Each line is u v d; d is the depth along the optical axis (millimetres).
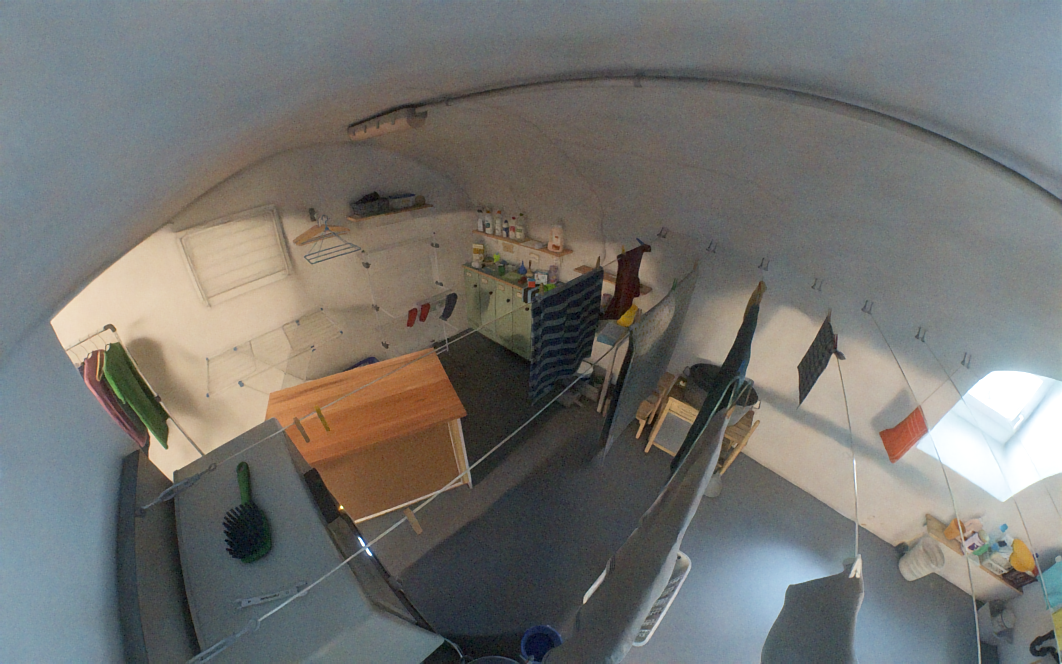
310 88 250
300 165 1683
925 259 639
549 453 2322
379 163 2135
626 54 344
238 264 1616
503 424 2548
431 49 274
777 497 1915
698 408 2021
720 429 571
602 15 206
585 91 651
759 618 1219
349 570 420
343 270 2299
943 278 629
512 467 2200
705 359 2275
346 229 1992
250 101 171
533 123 1107
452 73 465
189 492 443
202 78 82
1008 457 731
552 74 514
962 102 99
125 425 950
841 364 1503
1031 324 343
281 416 1370
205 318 1537
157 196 286
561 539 1752
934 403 1041
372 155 2059
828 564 1393
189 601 272
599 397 2851
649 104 655
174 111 94
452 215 2926
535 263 3045
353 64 225
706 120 649
